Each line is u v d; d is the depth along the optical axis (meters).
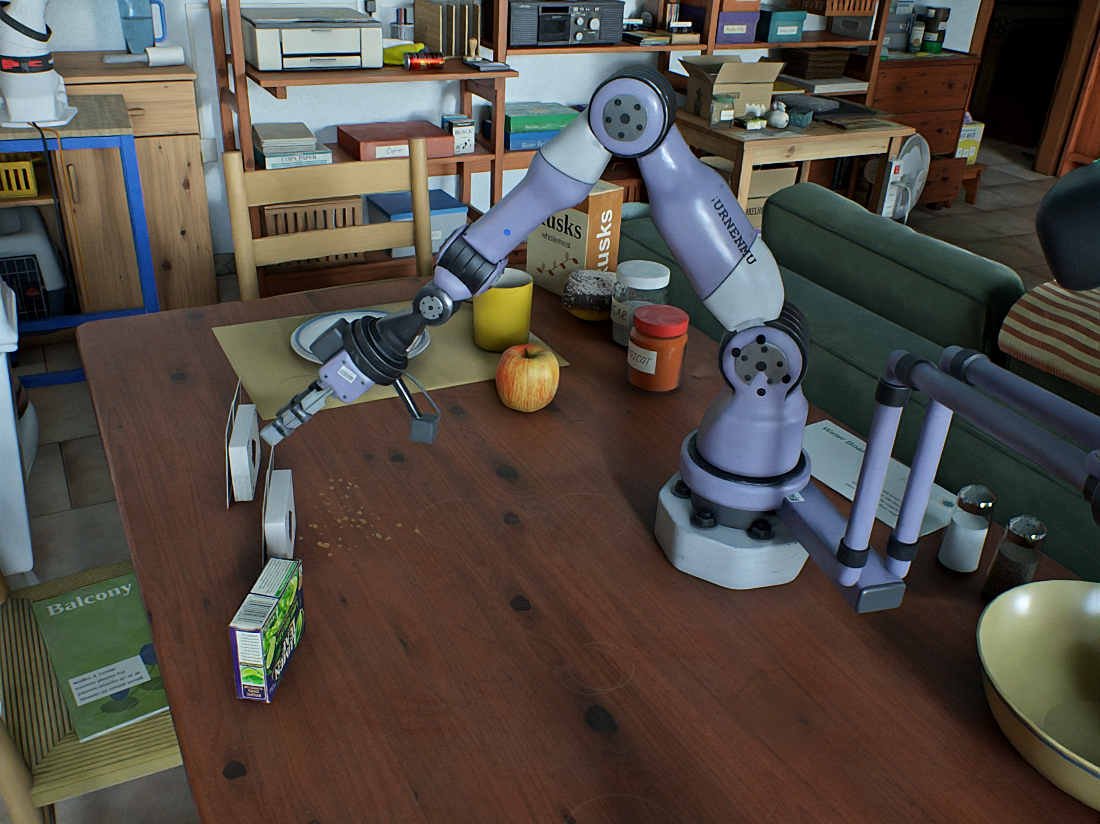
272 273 3.287
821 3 3.879
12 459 1.268
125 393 1.152
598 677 0.780
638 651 0.809
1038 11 8.109
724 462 0.864
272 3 3.191
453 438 1.100
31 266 3.151
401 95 3.540
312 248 1.770
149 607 0.826
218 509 0.955
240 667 0.721
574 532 0.952
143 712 1.102
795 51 4.088
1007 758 0.727
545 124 3.544
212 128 3.284
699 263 0.800
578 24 3.405
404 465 1.044
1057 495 1.028
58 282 2.829
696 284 0.817
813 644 0.828
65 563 2.044
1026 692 0.767
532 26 3.344
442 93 3.610
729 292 0.800
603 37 3.495
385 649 0.795
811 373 1.317
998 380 0.625
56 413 2.590
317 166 1.723
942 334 1.367
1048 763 0.661
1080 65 5.214
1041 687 0.776
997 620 0.772
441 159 3.367
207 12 3.121
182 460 1.030
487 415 1.151
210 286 3.049
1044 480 1.043
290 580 0.755
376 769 0.688
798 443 0.866
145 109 2.738
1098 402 1.169
